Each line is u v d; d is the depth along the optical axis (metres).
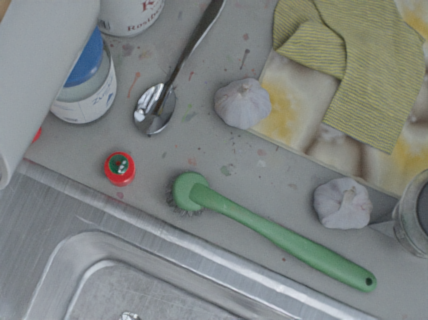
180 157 0.653
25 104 0.223
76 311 0.801
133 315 0.791
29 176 0.651
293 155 0.650
